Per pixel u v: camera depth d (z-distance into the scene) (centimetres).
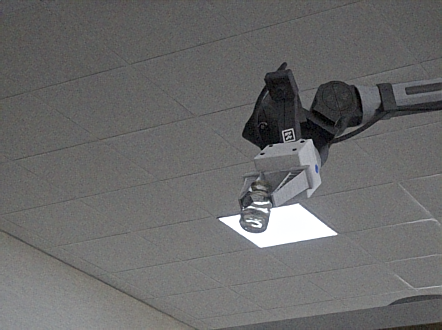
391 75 538.4
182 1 486.3
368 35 506.6
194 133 600.9
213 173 646.6
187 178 654.1
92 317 807.1
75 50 526.6
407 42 511.0
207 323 910.4
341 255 760.4
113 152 625.4
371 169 634.9
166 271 800.7
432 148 608.3
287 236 729.9
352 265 777.3
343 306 859.4
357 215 696.3
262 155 147.4
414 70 533.5
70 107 578.5
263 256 767.0
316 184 149.5
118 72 544.0
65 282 787.4
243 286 824.9
